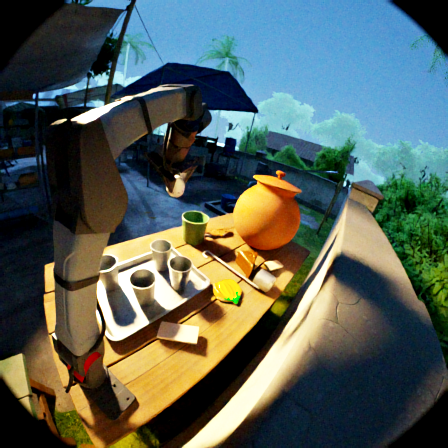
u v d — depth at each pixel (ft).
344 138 40.163
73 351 0.468
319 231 10.383
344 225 1.636
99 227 0.501
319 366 0.309
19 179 3.338
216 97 15.587
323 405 0.217
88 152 0.369
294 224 2.251
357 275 0.726
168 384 0.820
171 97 0.692
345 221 1.803
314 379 0.278
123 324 1.108
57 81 5.579
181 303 1.412
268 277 1.810
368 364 0.301
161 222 7.461
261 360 1.357
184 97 0.761
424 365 0.251
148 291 1.223
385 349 0.340
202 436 0.516
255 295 1.796
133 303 1.318
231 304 1.619
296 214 2.260
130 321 1.155
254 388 0.669
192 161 1.384
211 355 1.100
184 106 0.800
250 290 1.852
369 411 0.181
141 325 1.106
